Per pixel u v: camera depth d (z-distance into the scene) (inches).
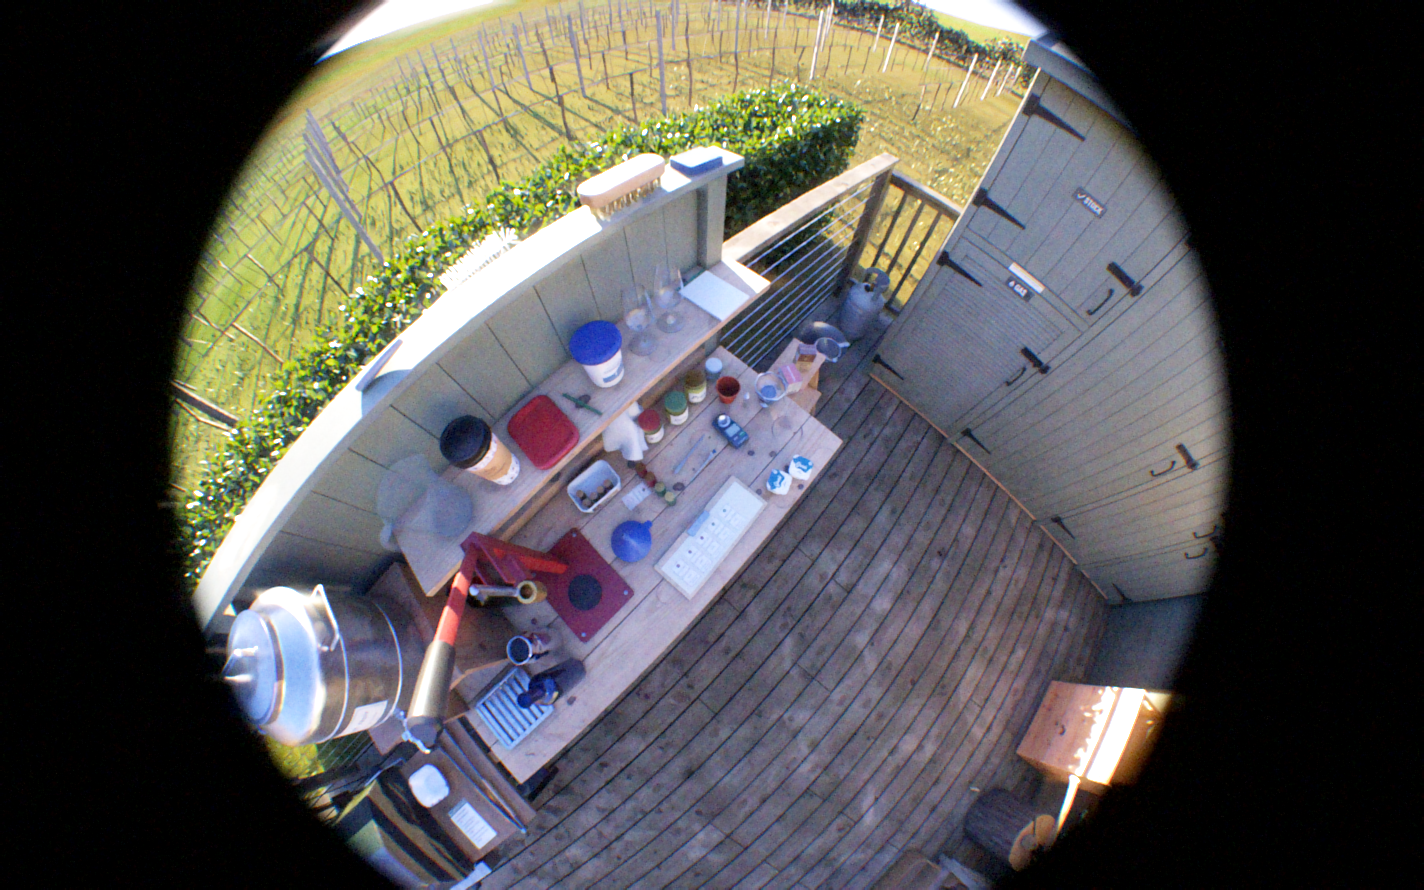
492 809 25.85
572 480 40.26
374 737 17.16
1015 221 37.59
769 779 51.39
